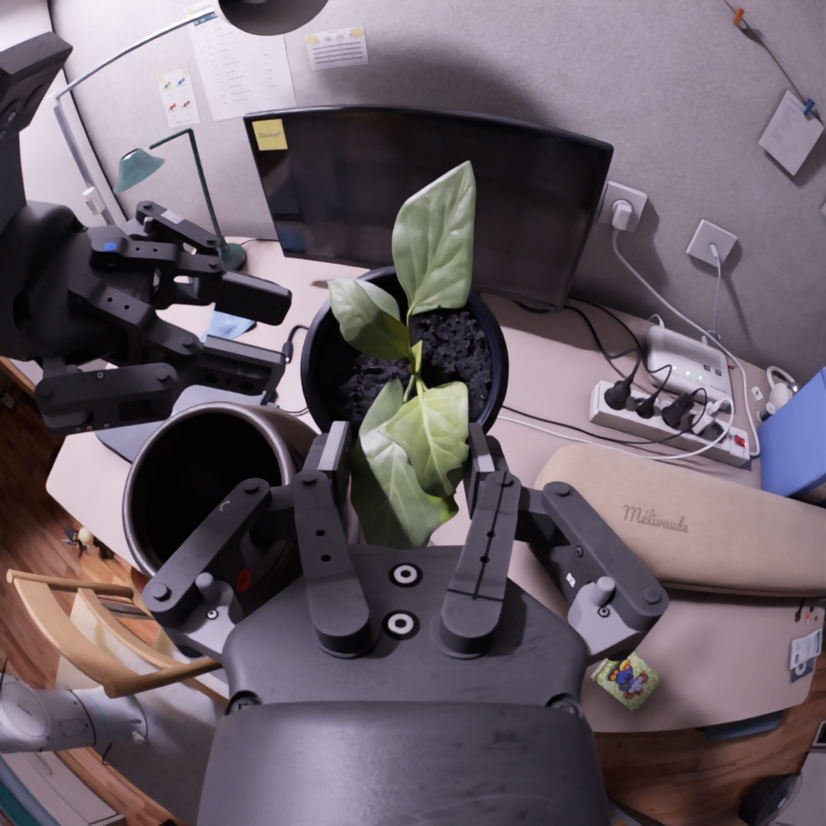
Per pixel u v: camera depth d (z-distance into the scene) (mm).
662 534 384
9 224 78
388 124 389
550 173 384
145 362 141
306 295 718
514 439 564
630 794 669
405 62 426
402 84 464
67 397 98
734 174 367
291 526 122
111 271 130
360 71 454
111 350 131
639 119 383
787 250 405
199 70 459
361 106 376
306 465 140
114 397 111
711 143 349
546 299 563
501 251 515
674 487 411
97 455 566
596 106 397
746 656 355
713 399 555
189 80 479
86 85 441
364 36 392
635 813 576
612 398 531
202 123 581
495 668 68
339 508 139
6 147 56
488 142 376
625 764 751
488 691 63
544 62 365
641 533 388
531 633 75
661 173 442
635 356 632
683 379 567
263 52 429
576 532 102
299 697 60
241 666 65
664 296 641
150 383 121
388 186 474
